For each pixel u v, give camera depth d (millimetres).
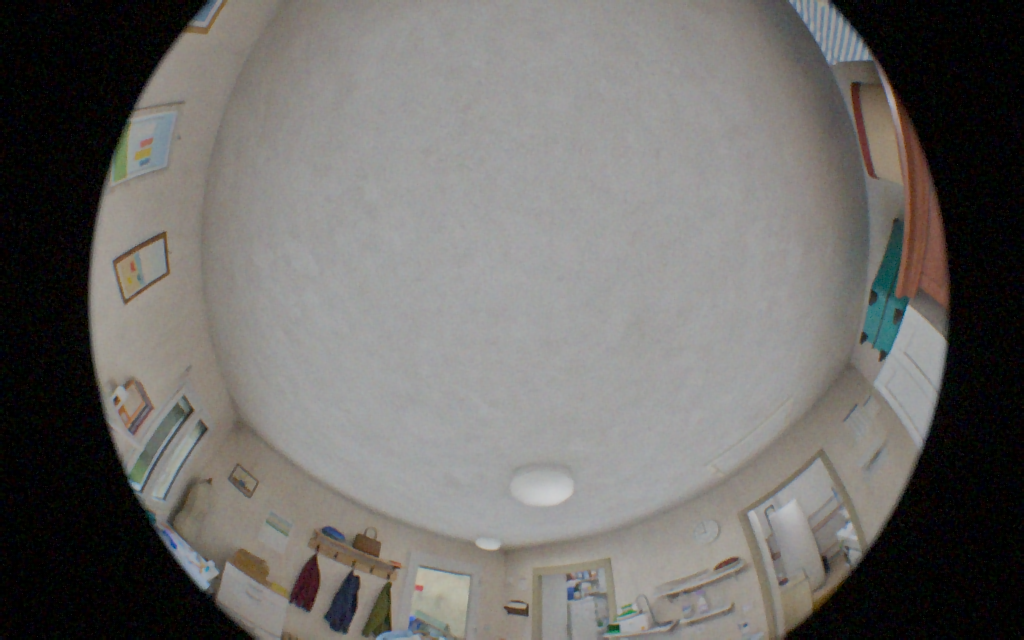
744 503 948
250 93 224
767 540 1102
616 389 617
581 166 383
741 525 813
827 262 404
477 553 2037
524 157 380
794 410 832
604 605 1827
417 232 442
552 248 453
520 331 536
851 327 538
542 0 222
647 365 579
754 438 885
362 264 472
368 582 977
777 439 1018
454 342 554
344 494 1503
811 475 1232
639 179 386
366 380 636
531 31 263
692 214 406
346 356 597
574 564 1583
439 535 1904
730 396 665
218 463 690
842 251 370
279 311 540
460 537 1832
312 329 561
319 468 1208
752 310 500
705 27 193
